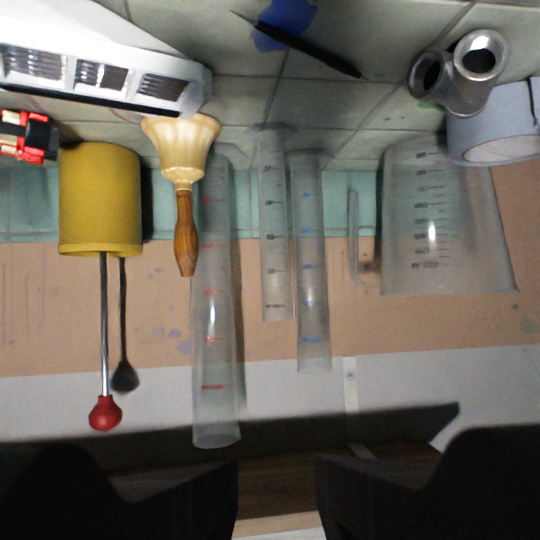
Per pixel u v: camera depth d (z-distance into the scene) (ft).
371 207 2.153
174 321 2.009
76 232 1.579
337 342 2.132
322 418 2.100
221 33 0.966
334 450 2.050
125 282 1.982
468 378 2.237
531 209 2.349
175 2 0.857
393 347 2.178
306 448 2.080
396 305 2.193
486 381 2.253
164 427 1.977
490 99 1.270
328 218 2.114
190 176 1.441
